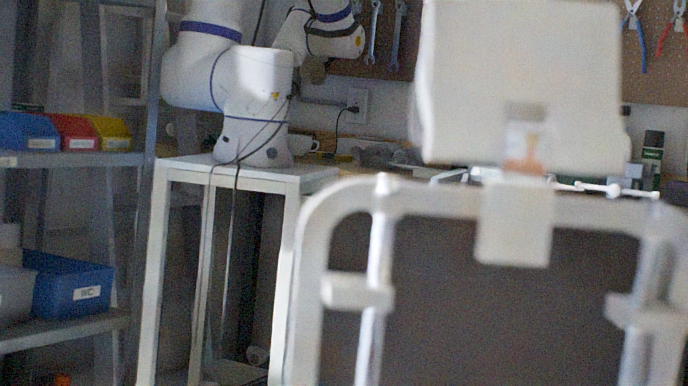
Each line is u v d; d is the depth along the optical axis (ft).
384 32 12.038
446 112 3.897
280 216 12.853
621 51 10.777
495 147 3.874
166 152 11.056
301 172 8.704
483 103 3.957
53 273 9.430
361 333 4.308
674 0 10.519
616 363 4.441
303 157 11.204
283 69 8.845
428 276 4.266
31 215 10.041
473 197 3.990
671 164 10.633
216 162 8.846
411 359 4.352
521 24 4.065
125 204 9.678
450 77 3.986
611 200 4.130
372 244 4.198
